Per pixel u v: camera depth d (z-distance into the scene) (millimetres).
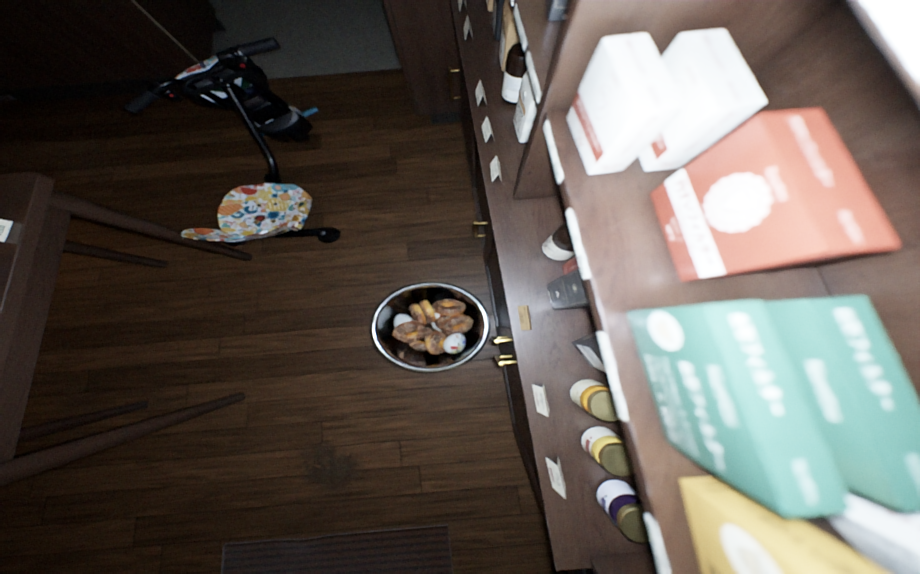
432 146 1573
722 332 208
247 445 1205
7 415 632
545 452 549
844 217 200
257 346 1311
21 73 1536
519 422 940
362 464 1178
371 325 1099
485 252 1171
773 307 237
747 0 274
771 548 193
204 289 1386
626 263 337
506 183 702
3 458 619
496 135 739
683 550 265
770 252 229
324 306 1353
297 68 1738
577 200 360
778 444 189
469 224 1447
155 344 1322
